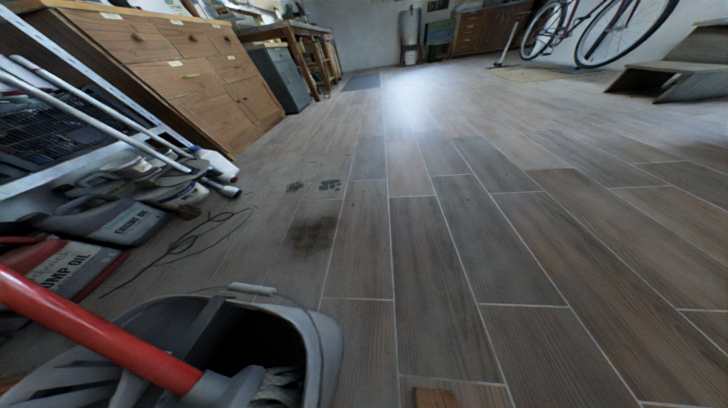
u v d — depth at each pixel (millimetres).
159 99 836
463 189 710
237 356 393
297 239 626
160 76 833
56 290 507
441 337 376
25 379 198
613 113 1032
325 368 258
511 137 974
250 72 1404
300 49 1813
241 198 863
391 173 860
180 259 626
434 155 935
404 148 1037
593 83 1474
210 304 259
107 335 189
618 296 390
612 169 688
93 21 652
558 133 942
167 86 857
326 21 3763
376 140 1171
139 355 190
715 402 275
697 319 347
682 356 314
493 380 321
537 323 373
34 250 492
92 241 613
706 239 454
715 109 923
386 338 386
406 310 421
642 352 324
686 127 835
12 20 532
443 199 682
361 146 1132
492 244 519
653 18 1382
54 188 700
